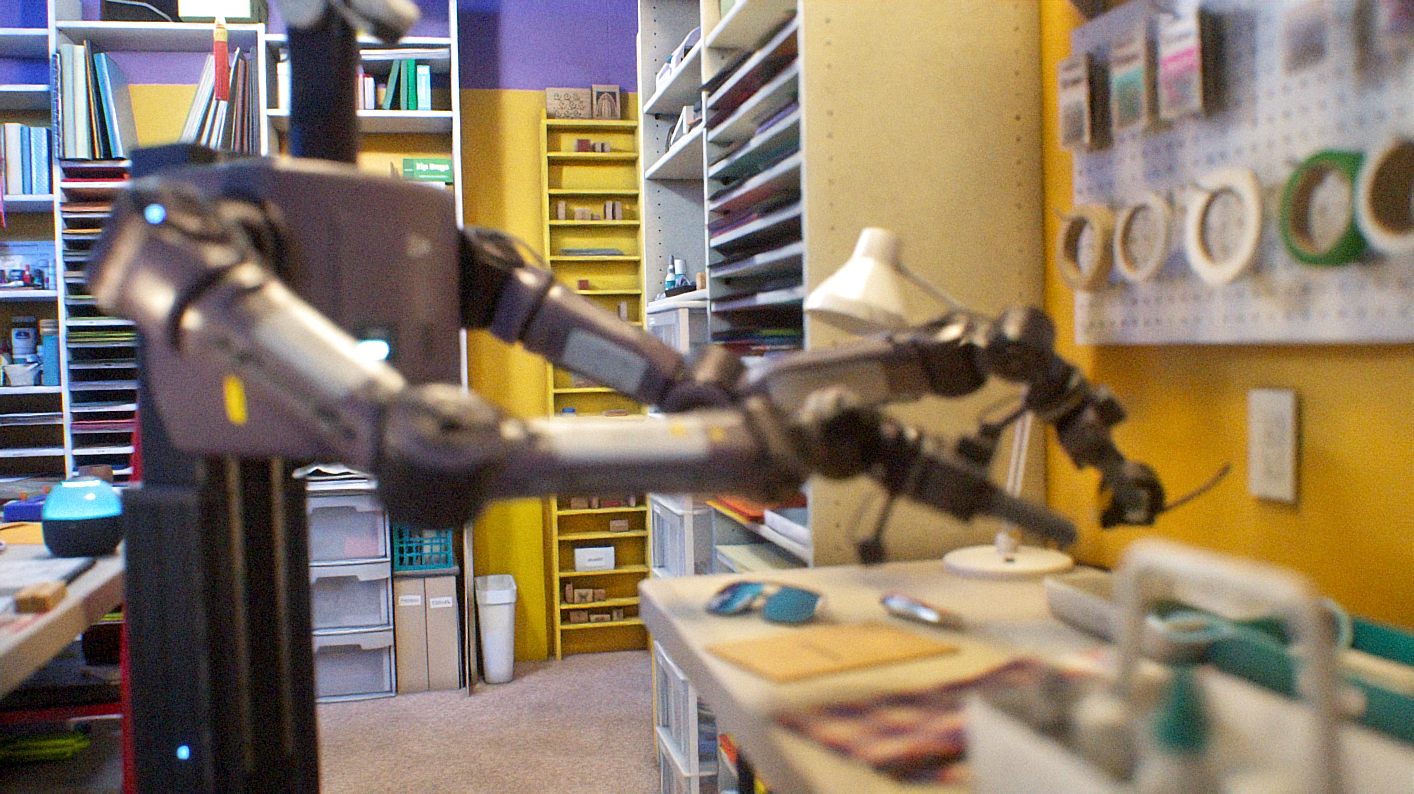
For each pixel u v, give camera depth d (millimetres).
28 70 3713
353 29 1175
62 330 3501
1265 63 1222
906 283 1700
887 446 1036
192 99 3822
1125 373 1548
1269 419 1263
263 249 1027
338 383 904
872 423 1042
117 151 3470
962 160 1710
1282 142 1202
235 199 1026
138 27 3513
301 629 1318
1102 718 636
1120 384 1560
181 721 1204
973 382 1266
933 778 826
